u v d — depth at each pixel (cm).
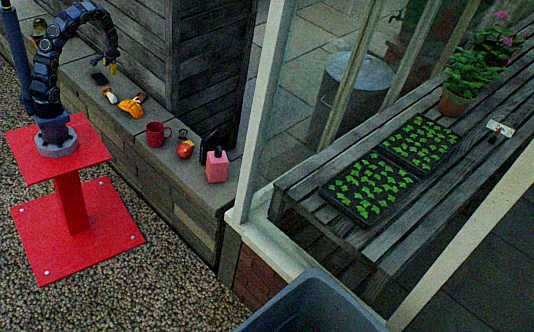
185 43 205.9
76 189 200.9
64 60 248.5
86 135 190.8
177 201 211.0
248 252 178.3
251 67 363.9
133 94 232.2
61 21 156.4
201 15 202.4
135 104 220.8
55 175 173.0
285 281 166.7
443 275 113.1
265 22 420.6
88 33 257.3
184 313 197.2
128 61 235.9
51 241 216.1
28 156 179.0
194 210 201.5
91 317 192.3
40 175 172.4
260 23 418.2
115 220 228.3
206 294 204.7
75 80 236.2
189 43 207.7
